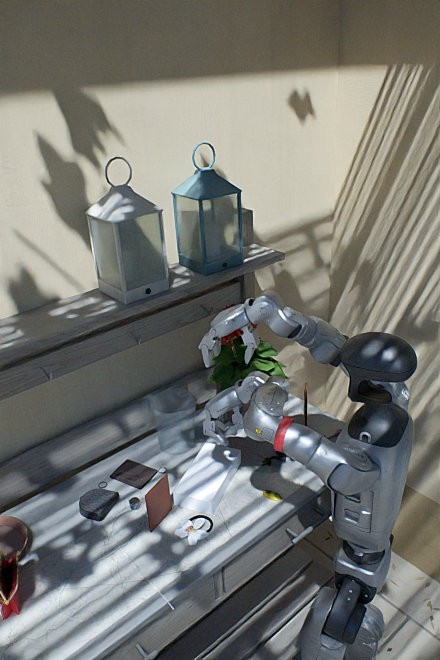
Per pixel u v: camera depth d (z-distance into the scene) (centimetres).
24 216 116.8
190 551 116.5
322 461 99.2
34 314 120.7
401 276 172.6
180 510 127.3
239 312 112.3
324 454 99.2
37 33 107.3
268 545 127.1
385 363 98.8
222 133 144.6
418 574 207.2
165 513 125.4
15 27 104.4
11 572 109.9
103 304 123.7
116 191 117.8
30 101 110.4
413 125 153.3
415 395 183.7
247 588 177.4
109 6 114.9
